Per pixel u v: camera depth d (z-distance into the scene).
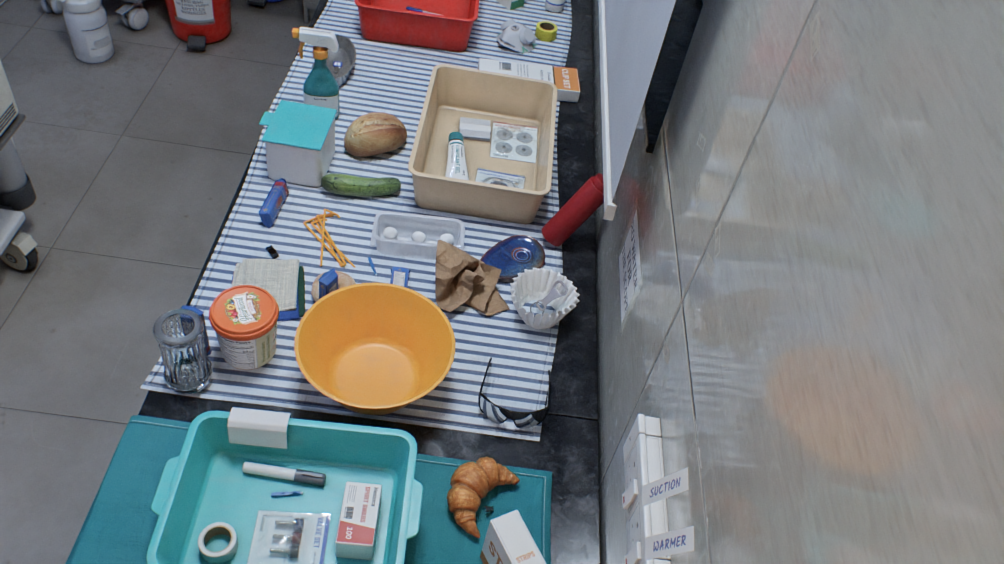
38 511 2.088
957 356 0.473
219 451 1.331
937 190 0.518
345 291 1.471
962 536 0.447
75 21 3.207
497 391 1.492
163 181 2.947
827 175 0.681
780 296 0.743
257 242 1.661
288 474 1.307
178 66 3.415
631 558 0.993
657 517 0.988
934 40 0.546
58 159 2.953
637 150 1.496
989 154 0.470
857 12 0.668
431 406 1.452
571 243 1.781
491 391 1.490
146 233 2.769
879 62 0.618
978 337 0.457
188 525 1.240
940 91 0.530
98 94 3.226
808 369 0.665
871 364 0.568
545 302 1.617
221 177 3.000
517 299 1.606
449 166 1.872
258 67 3.483
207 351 1.456
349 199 1.781
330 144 1.808
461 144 1.903
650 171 1.361
